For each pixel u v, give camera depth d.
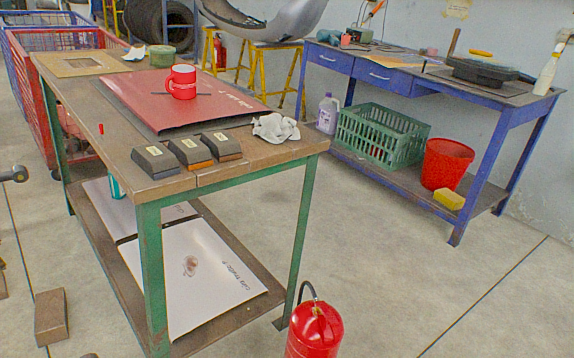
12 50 2.297
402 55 2.428
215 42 4.640
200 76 1.483
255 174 1.026
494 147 1.813
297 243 1.306
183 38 5.107
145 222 0.861
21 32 2.350
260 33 3.058
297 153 1.061
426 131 2.515
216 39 4.646
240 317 1.347
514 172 2.341
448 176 2.188
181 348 1.219
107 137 0.996
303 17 2.769
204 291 1.404
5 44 2.626
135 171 0.860
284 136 1.090
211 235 1.694
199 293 1.394
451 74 2.060
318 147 1.110
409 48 2.718
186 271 1.483
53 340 1.368
